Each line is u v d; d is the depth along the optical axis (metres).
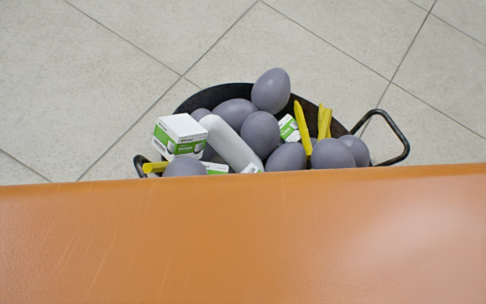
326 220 0.384
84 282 0.307
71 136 0.903
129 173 0.896
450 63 1.349
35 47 0.985
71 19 1.050
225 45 1.142
